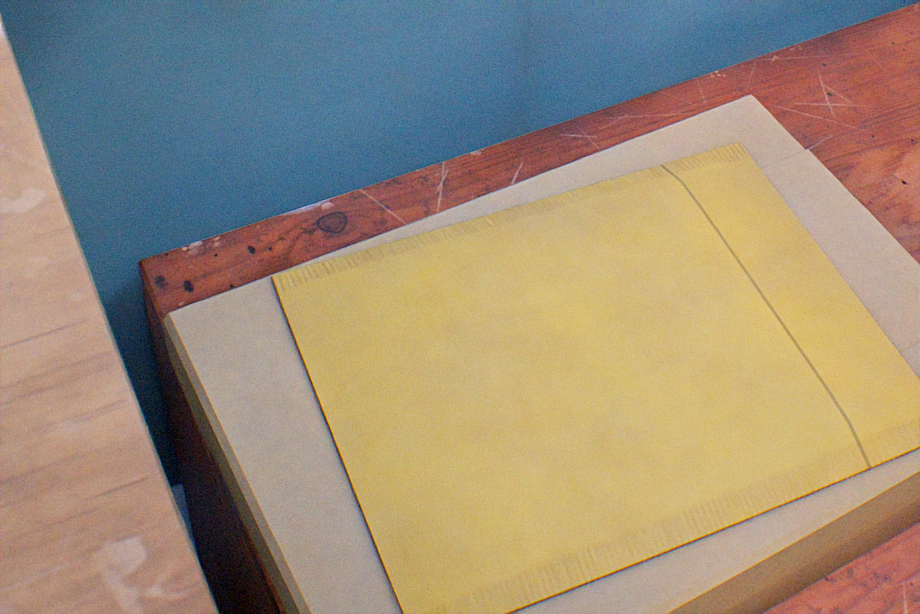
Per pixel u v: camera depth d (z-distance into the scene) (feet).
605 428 1.657
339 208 2.298
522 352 1.739
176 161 2.217
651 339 1.766
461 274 1.833
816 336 1.786
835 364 1.753
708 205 1.957
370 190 2.334
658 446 1.642
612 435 1.650
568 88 2.584
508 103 2.527
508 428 1.650
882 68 2.656
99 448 0.617
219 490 2.010
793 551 1.612
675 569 1.550
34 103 2.008
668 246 1.890
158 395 2.557
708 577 1.544
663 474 1.614
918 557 1.852
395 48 2.301
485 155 2.414
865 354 1.776
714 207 1.955
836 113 2.549
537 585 1.514
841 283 1.885
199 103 2.165
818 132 2.507
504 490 1.585
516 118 2.564
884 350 1.794
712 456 1.637
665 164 2.048
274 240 2.235
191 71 2.118
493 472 1.602
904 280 1.904
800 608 1.787
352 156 2.412
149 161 2.188
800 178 2.048
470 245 1.877
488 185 2.359
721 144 2.097
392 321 1.767
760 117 2.149
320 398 1.696
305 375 1.729
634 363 1.735
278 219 2.271
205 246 2.216
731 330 1.784
